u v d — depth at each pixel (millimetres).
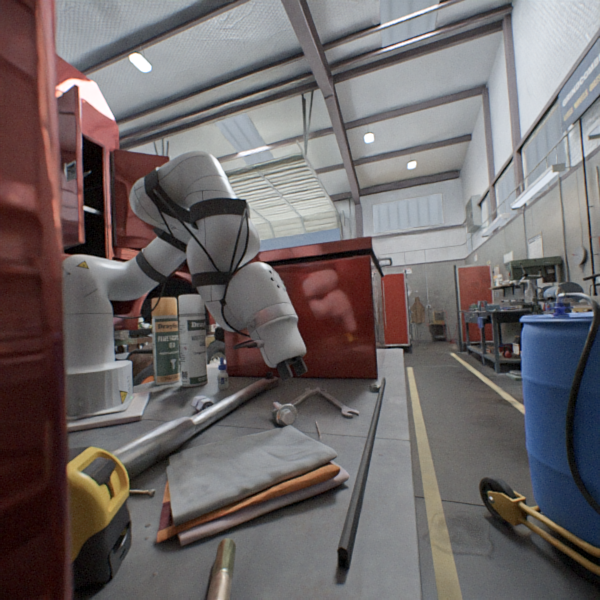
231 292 436
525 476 1630
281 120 7055
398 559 184
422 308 9146
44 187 55
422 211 9286
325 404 518
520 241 4805
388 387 613
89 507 174
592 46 2951
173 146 7903
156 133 7476
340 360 715
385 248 9645
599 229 2936
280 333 412
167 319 780
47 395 53
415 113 6869
